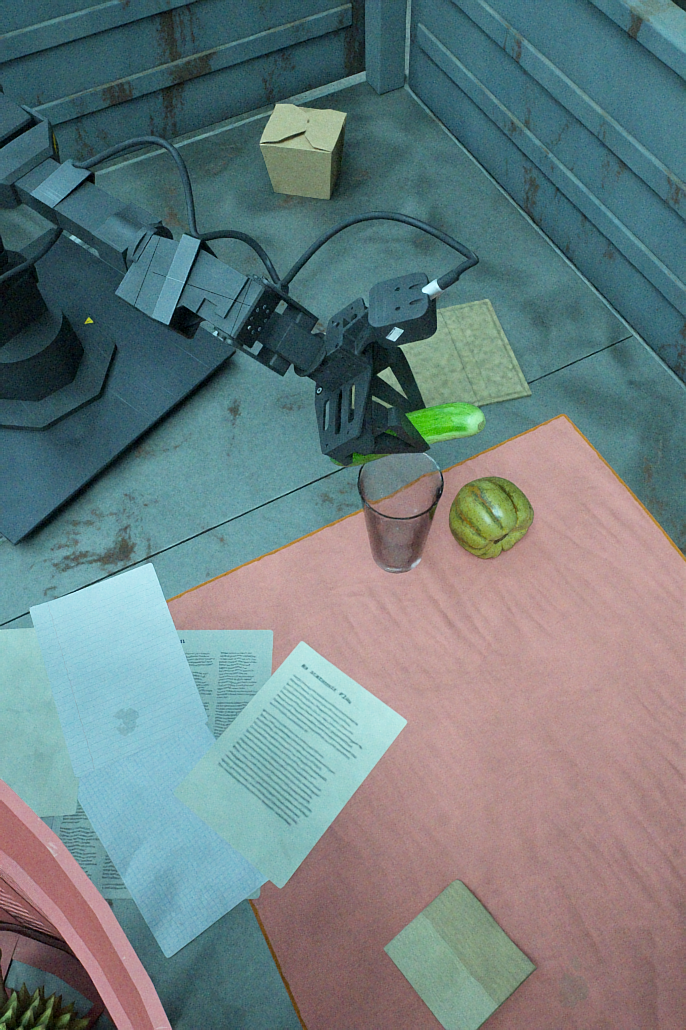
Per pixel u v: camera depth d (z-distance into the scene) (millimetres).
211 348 1137
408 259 1245
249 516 1037
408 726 902
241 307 634
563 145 1129
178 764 887
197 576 999
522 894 818
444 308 1190
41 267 1222
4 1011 683
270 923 812
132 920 818
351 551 1008
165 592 990
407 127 1394
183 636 960
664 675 922
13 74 1192
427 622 960
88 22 1181
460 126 1343
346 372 688
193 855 844
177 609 977
